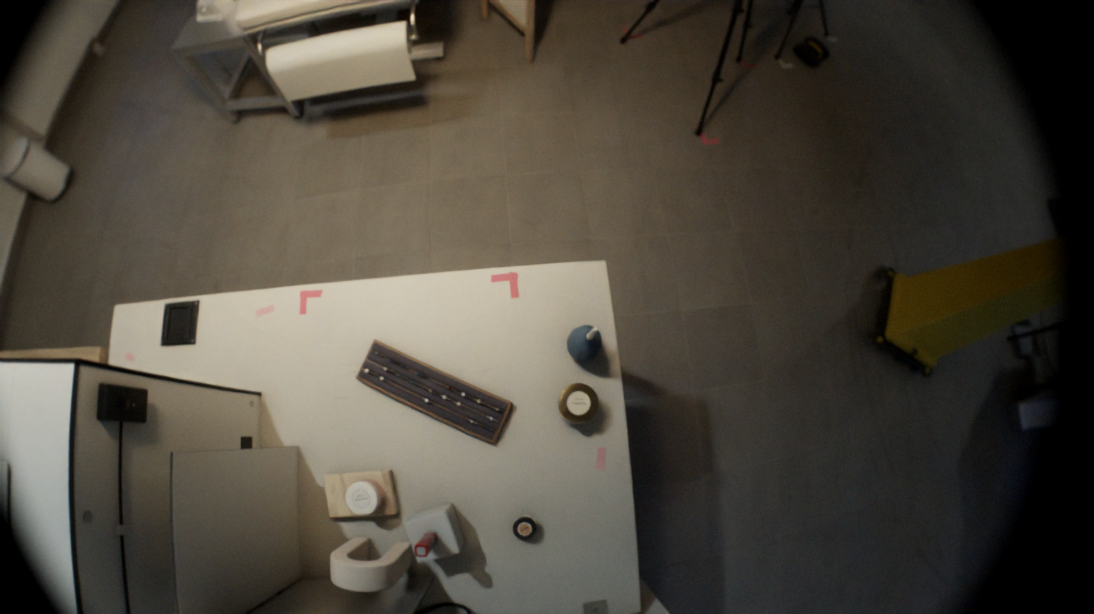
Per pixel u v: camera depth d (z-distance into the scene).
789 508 1.331
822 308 1.544
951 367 1.461
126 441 0.385
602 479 0.681
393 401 0.716
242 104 1.670
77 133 1.860
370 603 0.519
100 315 1.531
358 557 0.591
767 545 1.296
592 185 1.683
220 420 0.584
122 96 1.920
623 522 0.660
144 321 0.752
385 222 1.640
